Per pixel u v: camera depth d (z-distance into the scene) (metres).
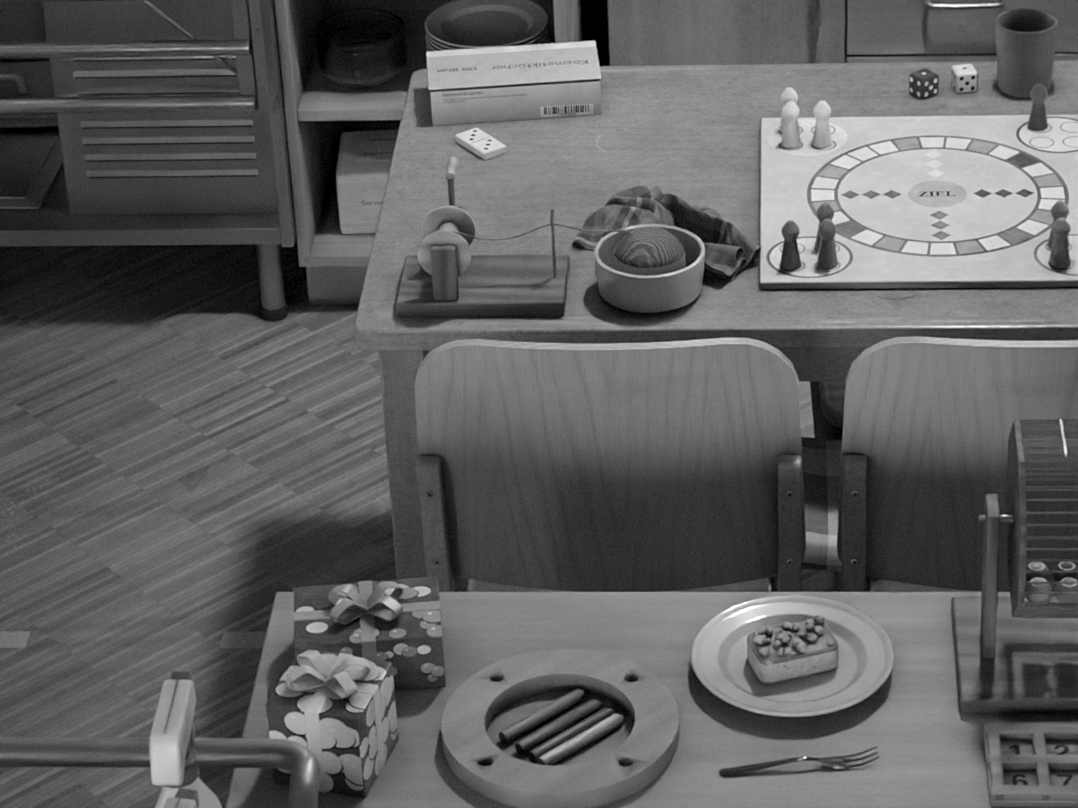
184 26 5.003
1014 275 3.711
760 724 2.908
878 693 2.941
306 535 4.665
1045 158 3.966
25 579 4.599
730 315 3.684
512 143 4.097
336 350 5.132
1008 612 3.015
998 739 2.847
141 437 4.926
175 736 2.417
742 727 2.905
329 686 2.831
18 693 4.357
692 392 3.380
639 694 2.923
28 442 4.928
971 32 5.143
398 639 2.948
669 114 4.150
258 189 5.145
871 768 2.844
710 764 2.860
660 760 2.844
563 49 4.211
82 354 5.158
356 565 4.591
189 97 4.908
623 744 2.859
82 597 4.552
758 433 3.432
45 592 4.567
